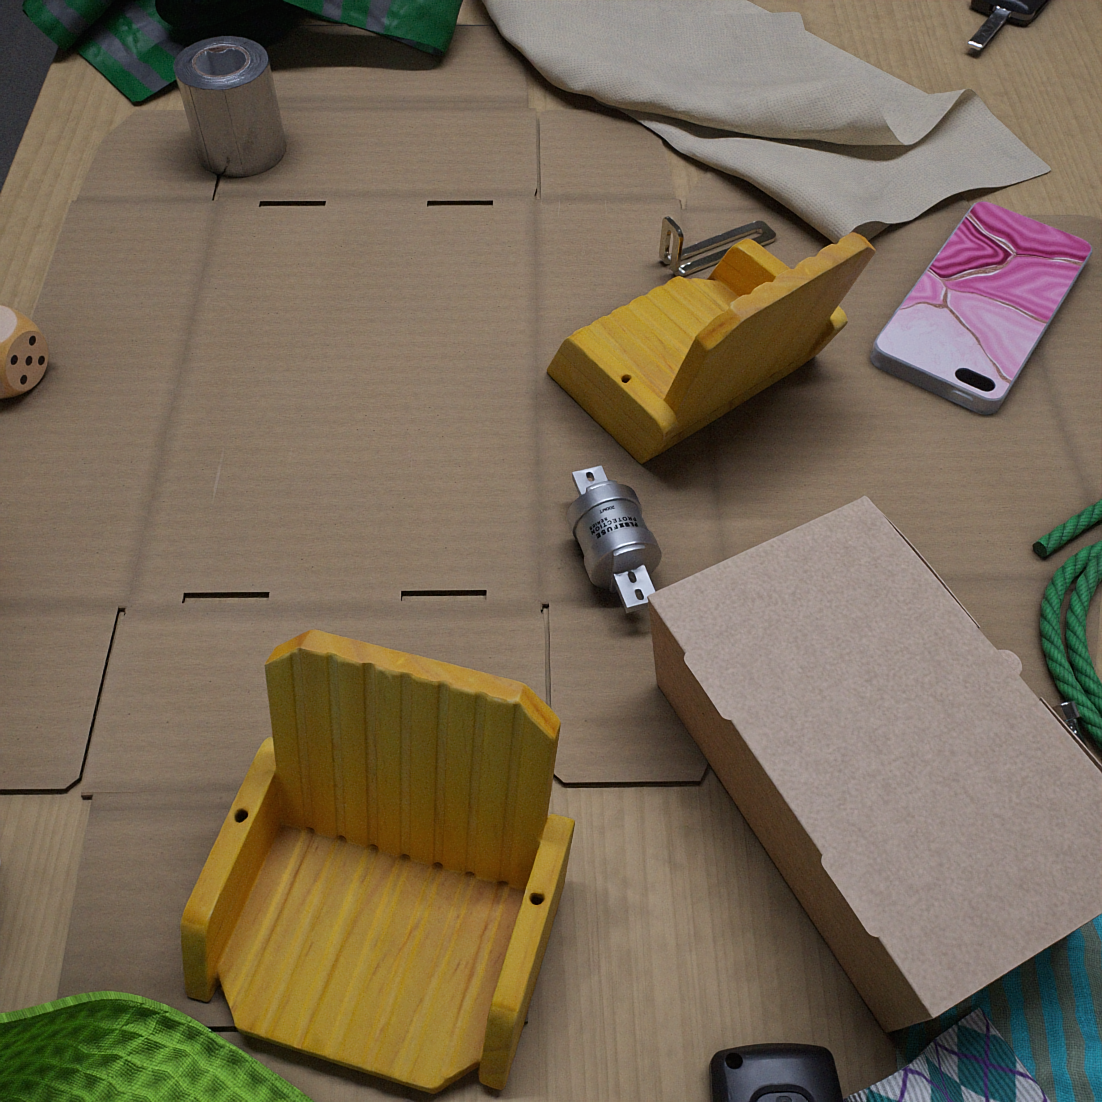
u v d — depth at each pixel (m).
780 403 0.512
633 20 0.676
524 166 0.604
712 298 0.540
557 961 0.376
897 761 0.354
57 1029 0.338
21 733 0.417
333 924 0.371
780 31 0.678
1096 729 0.417
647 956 0.378
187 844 0.394
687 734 0.420
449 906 0.375
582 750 0.416
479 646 0.440
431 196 0.590
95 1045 0.350
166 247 0.565
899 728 0.360
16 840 0.397
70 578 0.455
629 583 0.437
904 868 0.335
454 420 0.504
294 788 0.376
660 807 0.407
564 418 0.505
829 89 0.597
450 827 0.368
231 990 0.359
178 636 0.440
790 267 0.563
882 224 0.580
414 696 0.334
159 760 0.411
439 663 0.333
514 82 0.646
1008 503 0.482
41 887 0.388
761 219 0.583
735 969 0.375
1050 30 0.689
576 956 0.377
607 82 0.619
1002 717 0.363
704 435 0.501
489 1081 0.349
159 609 0.447
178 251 0.564
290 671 0.341
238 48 0.574
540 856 0.357
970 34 0.685
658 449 0.480
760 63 0.660
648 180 0.599
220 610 0.448
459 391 0.514
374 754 0.356
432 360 0.524
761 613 0.383
